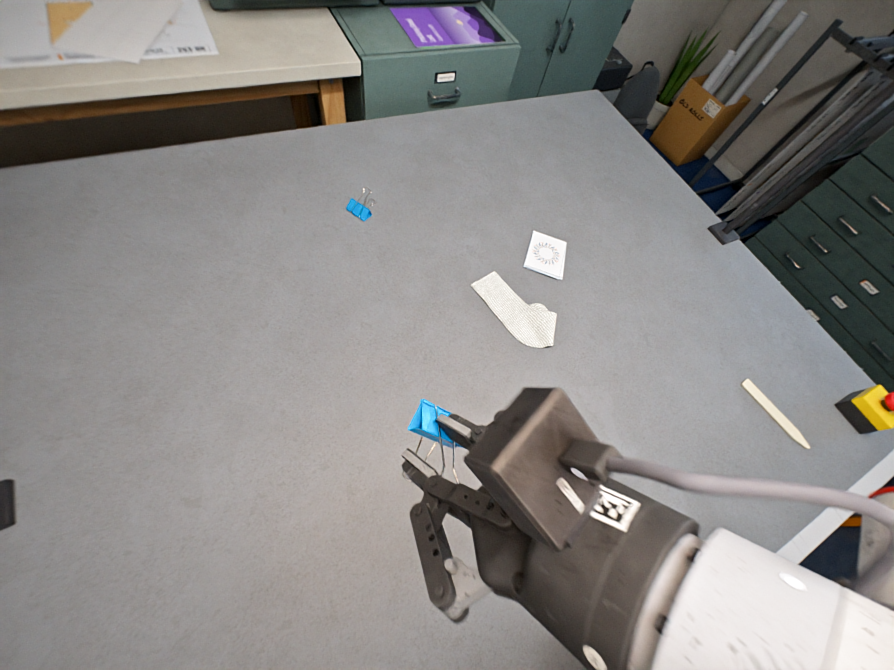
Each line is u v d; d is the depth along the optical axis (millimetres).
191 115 1523
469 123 984
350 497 537
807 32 2041
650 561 132
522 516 128
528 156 963
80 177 705
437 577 183
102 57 814
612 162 1012
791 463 685
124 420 533
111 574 455
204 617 452
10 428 506
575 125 1063
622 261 847
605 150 1032
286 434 561
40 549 455
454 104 1219
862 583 125
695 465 651
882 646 98
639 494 165
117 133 1462
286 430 564
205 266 665
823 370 801
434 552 194
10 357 545
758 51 2022
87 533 469
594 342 733
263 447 548
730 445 680
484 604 506
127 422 533
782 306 869
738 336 804
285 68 908
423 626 484
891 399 693
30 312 579
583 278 804
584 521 148
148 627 439
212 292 645
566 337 727
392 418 599
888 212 1518
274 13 1003
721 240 930
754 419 714
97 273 625
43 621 427
